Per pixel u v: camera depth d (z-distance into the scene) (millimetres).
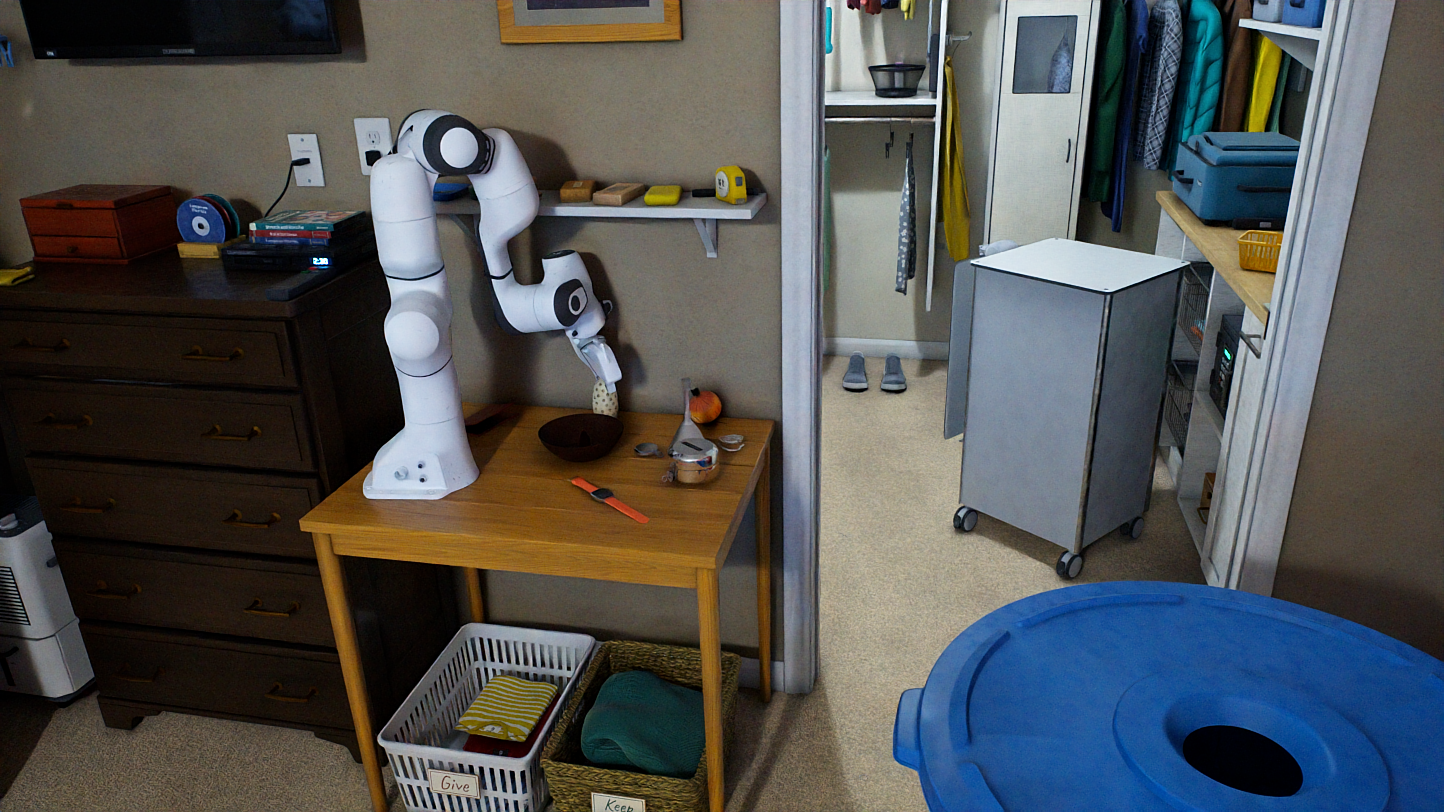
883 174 4501
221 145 2320
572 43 2064
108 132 2370
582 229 2213
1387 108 1807
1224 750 1459
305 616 2203
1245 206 3125
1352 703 1174
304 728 2351
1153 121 3724
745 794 2239
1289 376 2008
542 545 1802
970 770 1082
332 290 2005
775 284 2169
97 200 2137
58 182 2451
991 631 1320
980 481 3176
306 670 2265
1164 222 3747
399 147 1842
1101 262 2920
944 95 4035
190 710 2410
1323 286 1927
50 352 2074
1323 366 1997
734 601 2501
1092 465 2872
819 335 2245
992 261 2963
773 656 2539
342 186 2295
